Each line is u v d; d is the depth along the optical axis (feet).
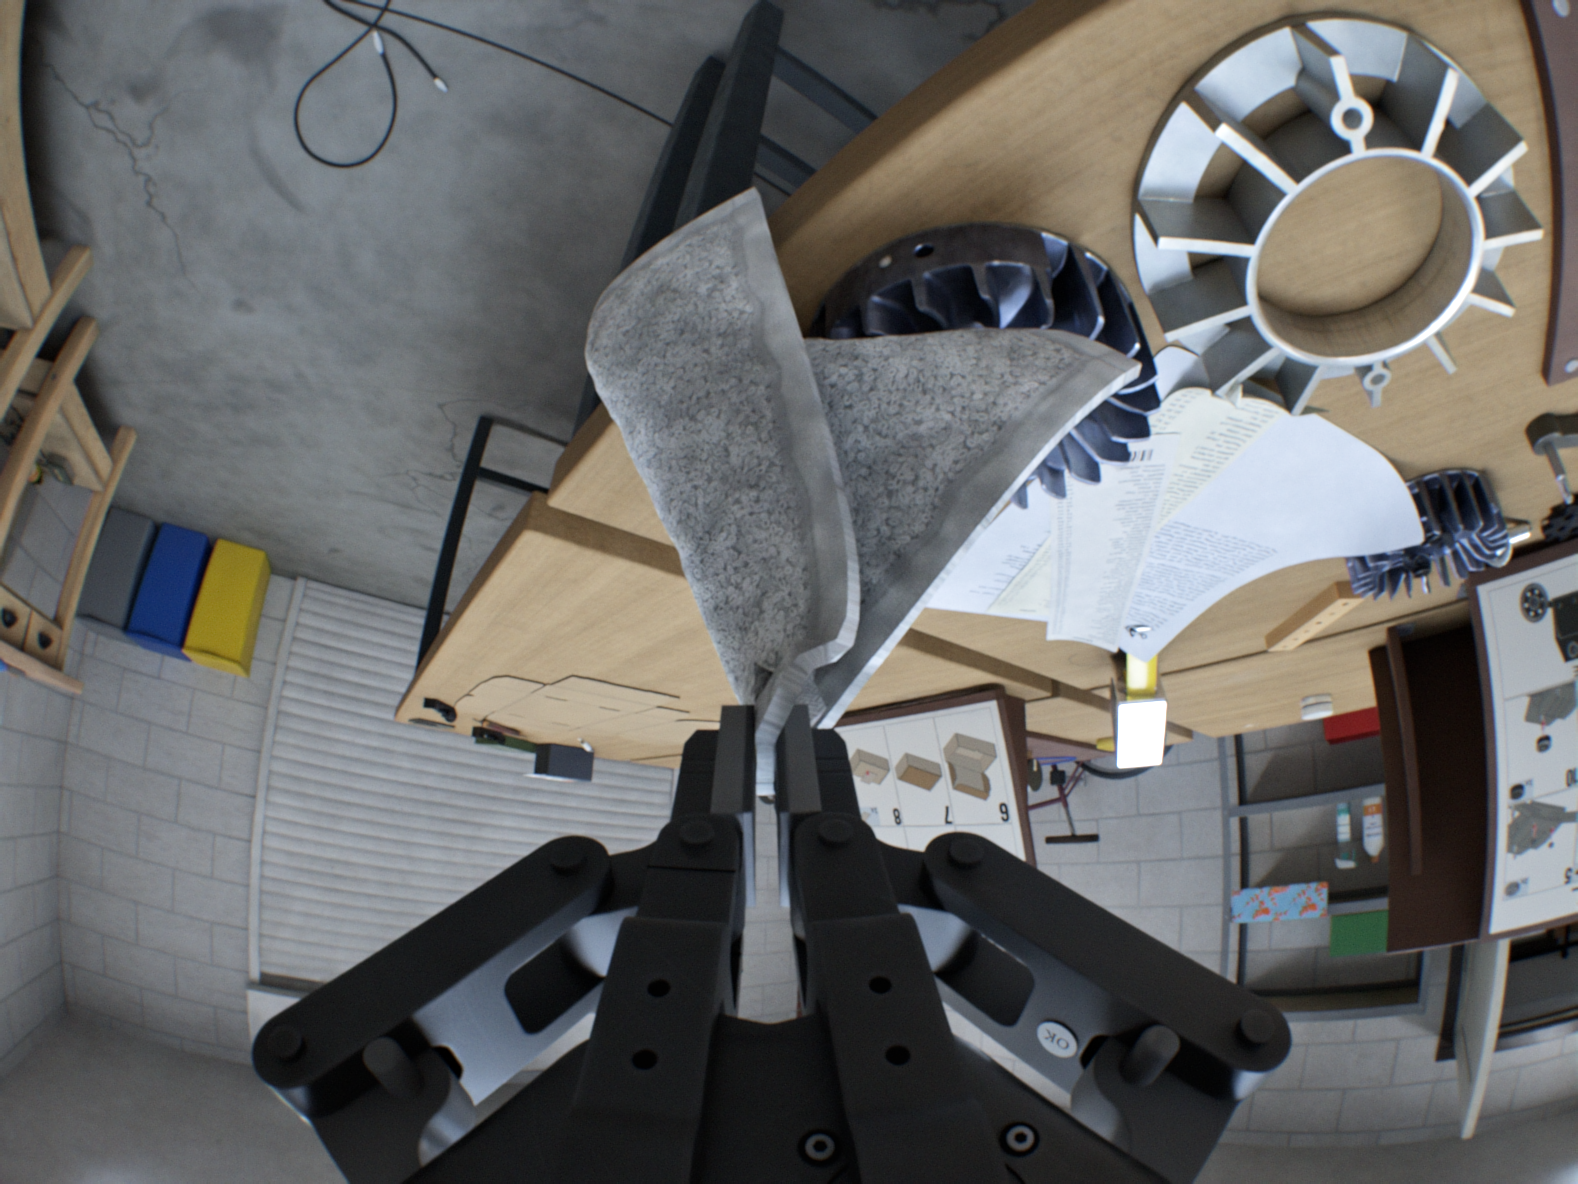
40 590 4.016
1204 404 0.686
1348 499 0.815
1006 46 0.343
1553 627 0.754
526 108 2.257
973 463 0.428
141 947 5.219
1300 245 0.420
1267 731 7.495
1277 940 6.487
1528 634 0.822
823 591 0.429
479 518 6.632
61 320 2.309
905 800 2.514
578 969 0.273
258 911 6.728
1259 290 0.495
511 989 0.263
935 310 0.491
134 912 5.321
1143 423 0.626
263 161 2.049
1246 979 6.649
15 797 3.394
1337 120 0.235
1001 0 1.690
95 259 2.006
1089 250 0.506
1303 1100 5.162
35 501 3.524
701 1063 0.166
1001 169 0.436
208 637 6.525
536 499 1.187
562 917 0.244
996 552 1.173
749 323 0.497
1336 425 0.666
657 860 0.275
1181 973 0.202
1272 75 0.257
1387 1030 4.623
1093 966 0.213
